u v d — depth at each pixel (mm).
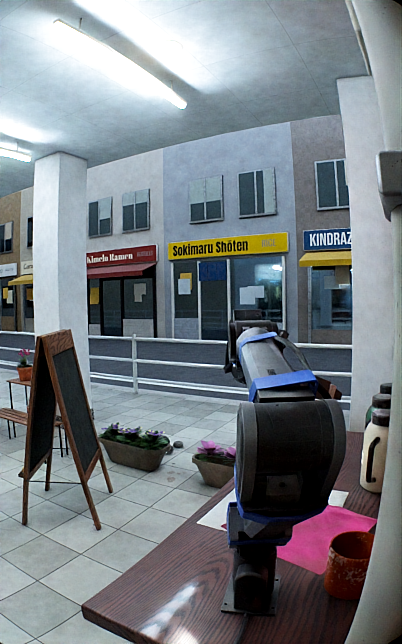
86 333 4016
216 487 2525
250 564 496
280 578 557
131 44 1962
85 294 3996
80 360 3941
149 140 3507
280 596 510
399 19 168
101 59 2097
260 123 3150
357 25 568
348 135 2321
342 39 1830
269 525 338
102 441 2963
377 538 219
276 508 321
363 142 2278
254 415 304
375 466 813
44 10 1500
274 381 356
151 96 2648
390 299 2279
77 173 3827
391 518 204
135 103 2747
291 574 564
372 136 2245
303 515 319
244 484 311
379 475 807
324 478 312
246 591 478
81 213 3909
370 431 833
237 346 540
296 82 2420
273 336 504
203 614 479
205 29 1839
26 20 1553
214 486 2533
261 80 2421
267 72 2309
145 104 2773
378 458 808
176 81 2442
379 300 2313
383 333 2311
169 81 2438
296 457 293
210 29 1839
